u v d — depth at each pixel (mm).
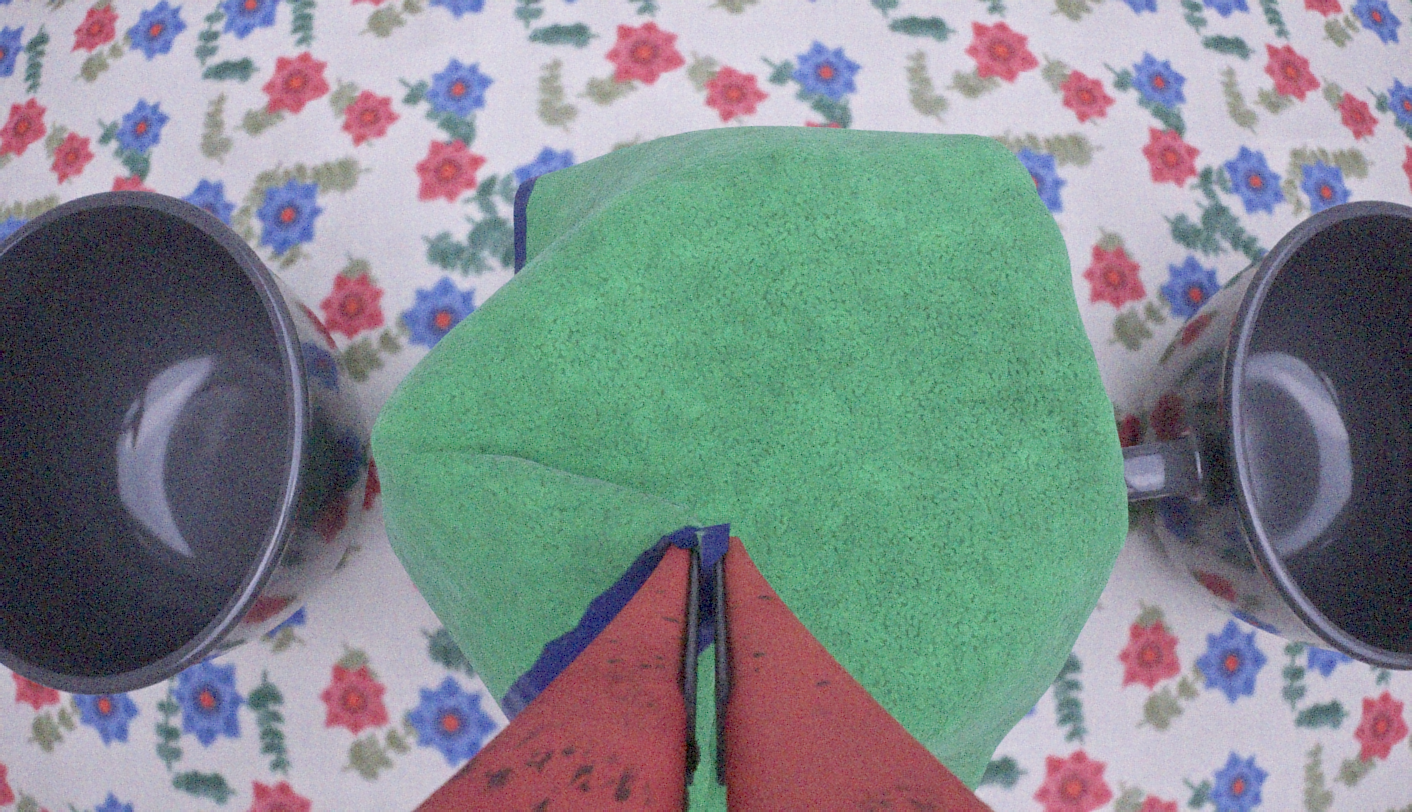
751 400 178
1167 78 282
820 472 177
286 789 237
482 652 172
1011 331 166
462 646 183
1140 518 256
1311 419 256
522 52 278
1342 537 244
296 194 268
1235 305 192
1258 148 279
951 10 284
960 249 169
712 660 152
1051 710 246
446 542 163
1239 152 278
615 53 278
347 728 241
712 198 177
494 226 268
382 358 260
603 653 101
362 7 281
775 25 281
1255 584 185
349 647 245
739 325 176
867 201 173
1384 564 227
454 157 271
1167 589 253
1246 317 181
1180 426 204
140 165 270
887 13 283
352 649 245
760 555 175
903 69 280
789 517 176
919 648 164
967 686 163
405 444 163
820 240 173
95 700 239
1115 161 276
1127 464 191
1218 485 186
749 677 97
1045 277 165
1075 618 174
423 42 278
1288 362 256
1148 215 273
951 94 278
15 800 231
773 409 178
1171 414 210
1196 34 286
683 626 114
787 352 177
